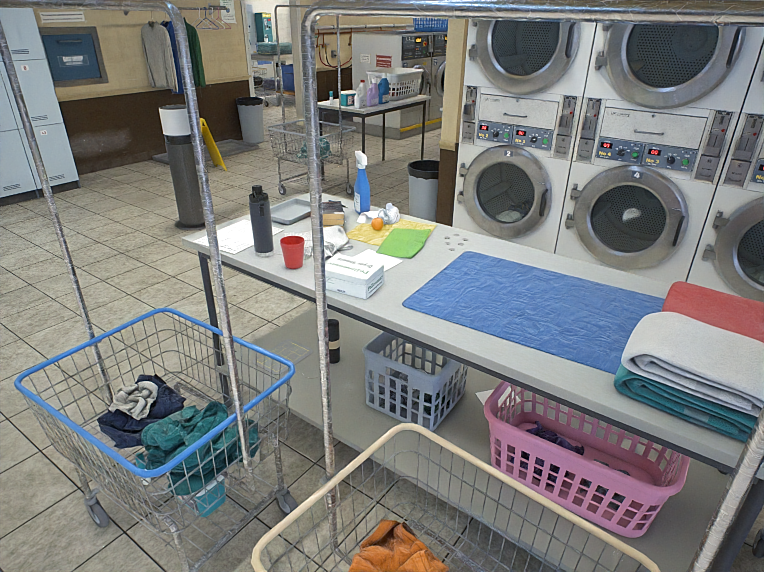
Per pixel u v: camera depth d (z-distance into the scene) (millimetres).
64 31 5224
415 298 1631
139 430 1747
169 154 4134
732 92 2657
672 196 2962
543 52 3772
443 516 1942
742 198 2803
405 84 5587
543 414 1997
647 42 3375
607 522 1599
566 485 1762
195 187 4270
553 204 3438
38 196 5041
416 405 2108
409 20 9601
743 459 609
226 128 7096
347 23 8354
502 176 4325
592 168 3205
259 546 1102
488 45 3257
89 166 5797
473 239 2062
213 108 6845
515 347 1407
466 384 2239
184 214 4348
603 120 3062
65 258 1643
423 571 1257
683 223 2983
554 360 1357
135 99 5994
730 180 2779
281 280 1761
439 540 1434
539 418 2009
